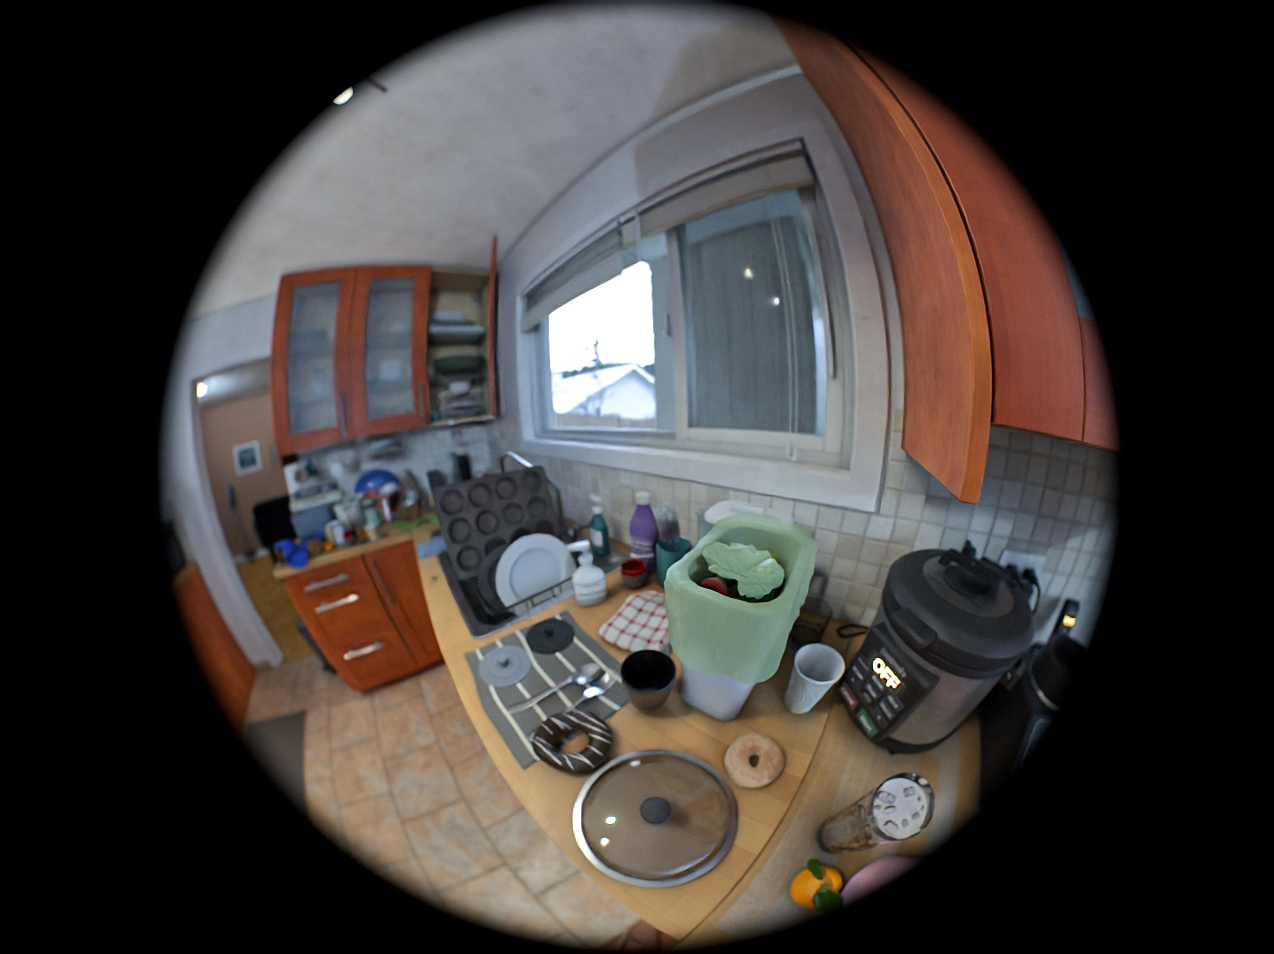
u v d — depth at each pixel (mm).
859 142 138
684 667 327
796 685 288
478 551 725
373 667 803
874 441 380
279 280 410
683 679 339
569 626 537
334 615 692
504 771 213
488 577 703
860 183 235
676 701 357
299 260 417
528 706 334
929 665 153
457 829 308
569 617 571
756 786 185
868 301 323
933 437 188
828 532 475
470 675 379
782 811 144
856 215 269
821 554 490
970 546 223
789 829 115
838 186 261
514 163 549
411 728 694
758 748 237
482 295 1521
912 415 278
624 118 412
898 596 229
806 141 243
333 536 758
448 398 1567
